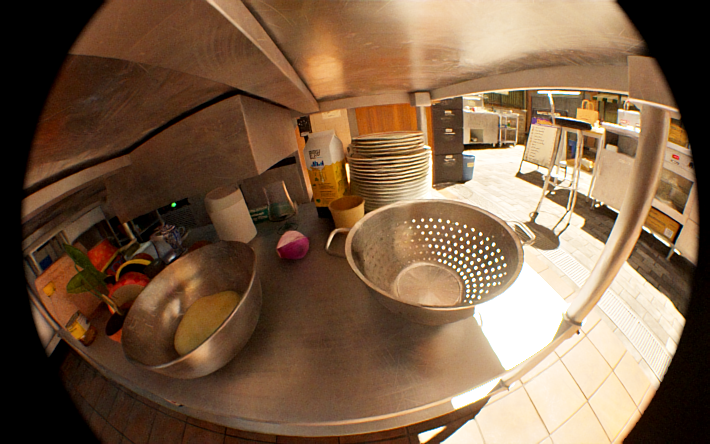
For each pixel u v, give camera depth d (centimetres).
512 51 15.6
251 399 17.3
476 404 38.2
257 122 32.4
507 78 26.8
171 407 28.2
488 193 168.4
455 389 16.6
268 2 7.1
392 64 27.3
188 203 161.5
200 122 25.3
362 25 13.2
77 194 19.6
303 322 29.0
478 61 22.7
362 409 16.6
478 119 359.1
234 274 35.3
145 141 24.8
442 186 197.2
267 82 17.8
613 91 8.0
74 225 92.1
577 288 58.2
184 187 30.1
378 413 16.0
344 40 16.3
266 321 29.4
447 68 29.2
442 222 34.3
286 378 20.5
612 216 92.3
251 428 29.8
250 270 33.3
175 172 28.3
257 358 23.1
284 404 17.2
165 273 27.1
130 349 12.1
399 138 47.0
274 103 44.3
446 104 159.2
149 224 213.0
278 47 14.6
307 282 37.4
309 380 20.3
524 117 417.2
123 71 5.3
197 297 31.4
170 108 17.8
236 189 53.8
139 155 24.4
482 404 37.5
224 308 26.2
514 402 33.9
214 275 34.7
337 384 19.7
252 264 31.6
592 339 36.0
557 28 6.7
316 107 51.7
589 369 28.1
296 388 19.3
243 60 10.4
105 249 29.0
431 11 10.3
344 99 63.0
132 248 61.9
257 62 11.7
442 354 21.1
